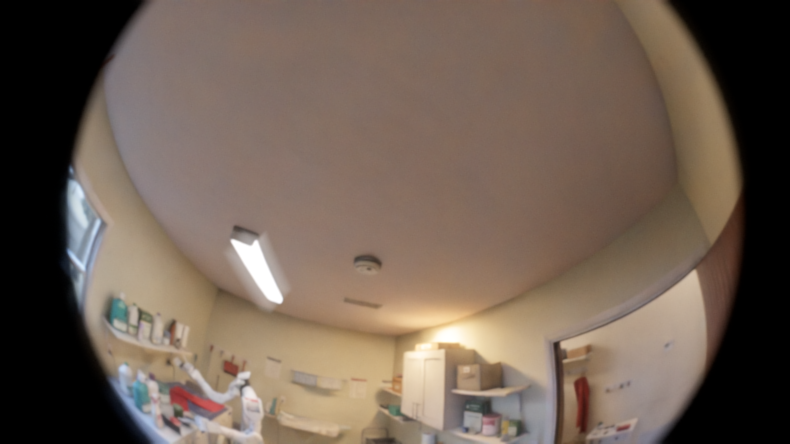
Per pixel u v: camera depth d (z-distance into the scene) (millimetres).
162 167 484
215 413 698
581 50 230
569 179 506
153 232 856
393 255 891
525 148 452
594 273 828
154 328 646
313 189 602
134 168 443
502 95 359
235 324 2133
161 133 359
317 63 321
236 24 205
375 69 339
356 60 323
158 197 649
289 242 869
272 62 302
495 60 304
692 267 234
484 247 813
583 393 1128
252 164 521
